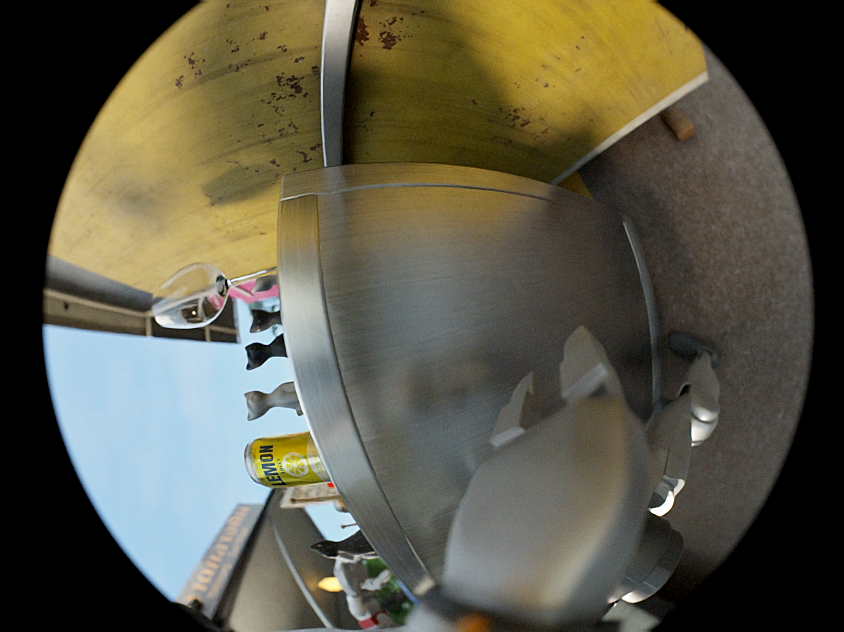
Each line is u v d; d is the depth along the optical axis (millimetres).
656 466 104
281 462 151
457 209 208
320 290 156
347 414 149
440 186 206
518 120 247
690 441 102
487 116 240
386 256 178
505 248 220
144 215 116
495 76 159
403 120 233
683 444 104
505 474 67
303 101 147
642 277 380
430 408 172
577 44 72
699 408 131
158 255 217
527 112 226
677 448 105
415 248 187
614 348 277
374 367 163
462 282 197
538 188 261
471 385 186
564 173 411
